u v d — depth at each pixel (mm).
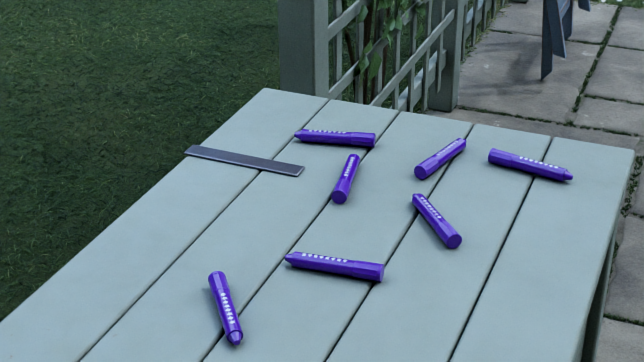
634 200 2345
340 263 1129
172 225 1237
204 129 2682
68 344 1036
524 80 2946
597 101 2813
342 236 1211
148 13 3475
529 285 1118
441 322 1061
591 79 2946
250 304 1093
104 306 1093
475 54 3124
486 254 1173
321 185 1320
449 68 2694
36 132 2670
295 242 1207
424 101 2524
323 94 1796
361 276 1124
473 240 1200
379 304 1090
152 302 1098
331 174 1346
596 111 2757
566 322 1060
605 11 3446
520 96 2849
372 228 1226
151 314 1079
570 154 1389
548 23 2848
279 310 1083
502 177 1334
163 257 1175
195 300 1100
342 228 1227
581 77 2962
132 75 2994
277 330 1052
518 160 1340
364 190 1307
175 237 1213
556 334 1042
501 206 1268
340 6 1836
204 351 1025
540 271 1142
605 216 1245
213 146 1421
